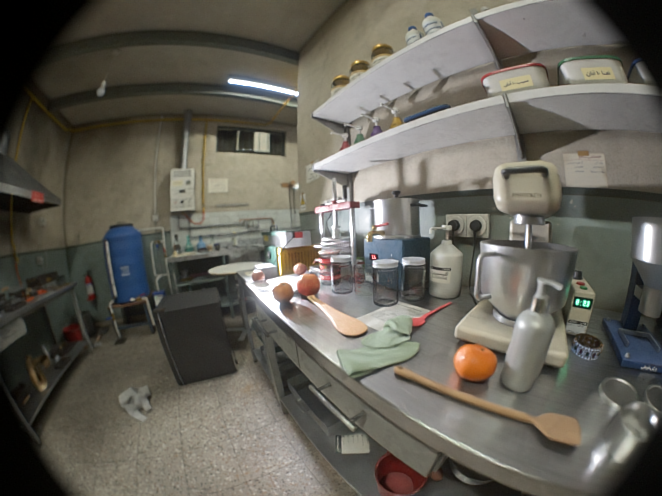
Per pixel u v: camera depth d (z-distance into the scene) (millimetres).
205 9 644
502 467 102
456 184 694
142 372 1119
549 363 204
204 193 2525
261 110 2556
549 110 267
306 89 1435
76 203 1283
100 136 1330
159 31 630
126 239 1576
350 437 729
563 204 393
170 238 2296
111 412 612
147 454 485
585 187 320
